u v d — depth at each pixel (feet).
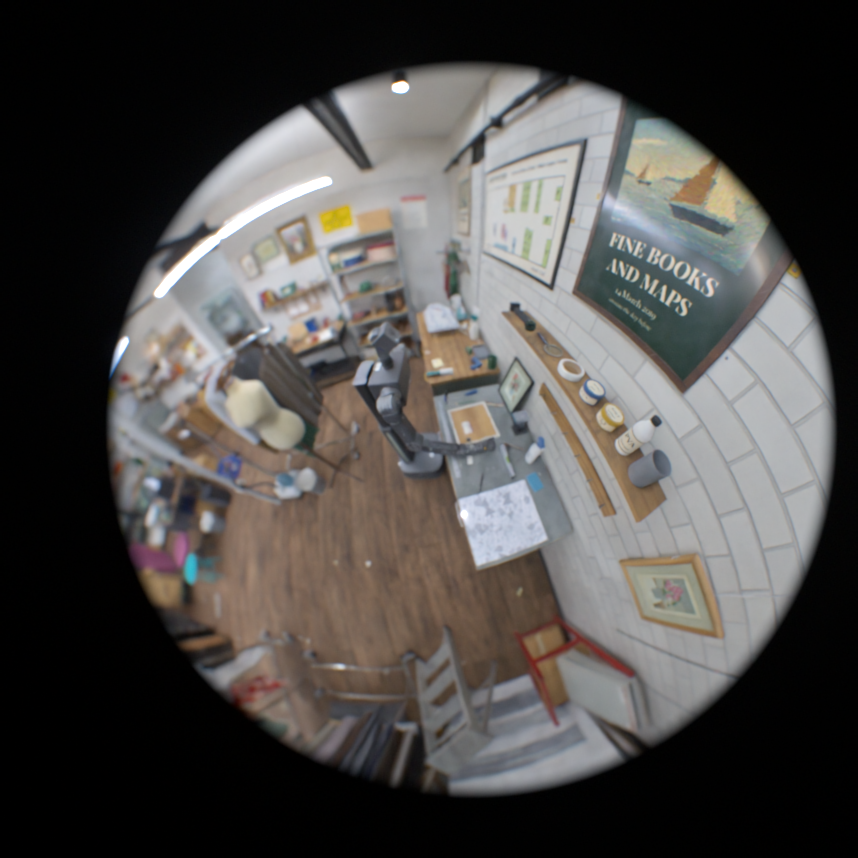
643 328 1.219
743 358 0.497
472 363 5.119
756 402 0.462
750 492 0.509
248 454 6.309
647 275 0.962
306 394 4.242
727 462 0.710
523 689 2.441
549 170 1.105
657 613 1.093
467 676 2.965
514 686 2.618
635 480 1.357
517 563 4.933
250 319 7.222
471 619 4.016
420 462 5.804
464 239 4.729
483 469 3.693
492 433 4.064
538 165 1.163
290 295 5.114
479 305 5.348
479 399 4.635
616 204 0.812
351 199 3.500
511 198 1.985
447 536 5.365
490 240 3.243
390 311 7.224
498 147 1.432
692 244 0.494
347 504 5.681
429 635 3.685
